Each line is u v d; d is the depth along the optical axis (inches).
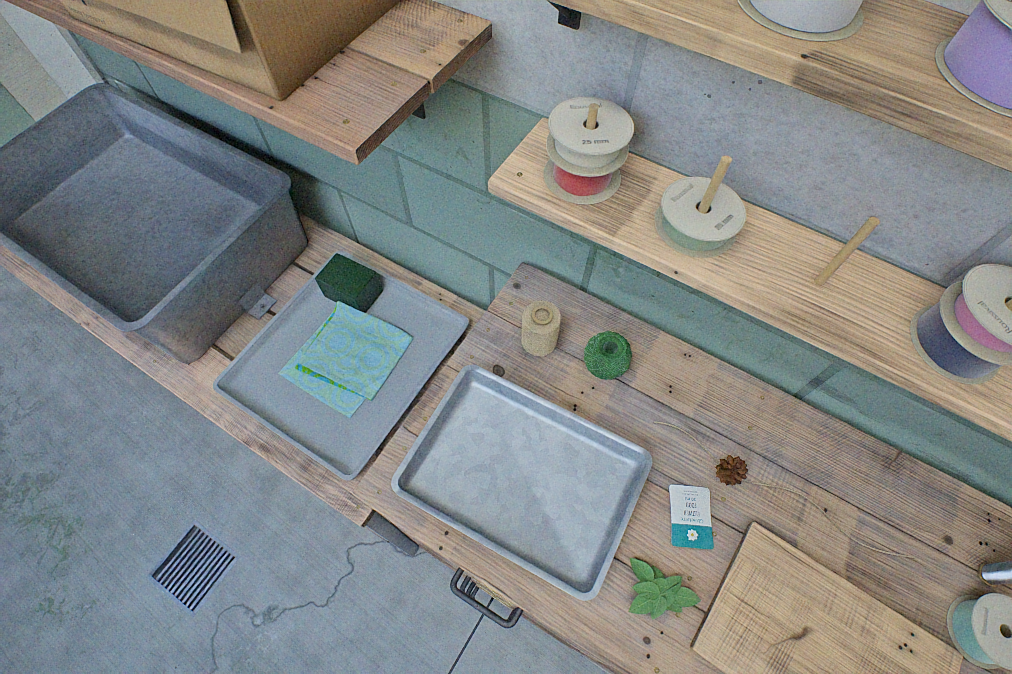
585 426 30.09
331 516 62.86
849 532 28.54
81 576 59.24
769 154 21.93
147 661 55.30
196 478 64.85
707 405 32.10
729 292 21.02
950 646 25.81
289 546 61.19
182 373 43.26
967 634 25.19
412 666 55.51
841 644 25.33
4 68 76.38
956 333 18.07
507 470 30.01
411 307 46.20
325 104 20.35
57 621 56.94
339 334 44.70
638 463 29.88
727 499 29.42
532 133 25.24
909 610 26.65
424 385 42.88
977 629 24.65
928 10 14.29
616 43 21.82
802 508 29.17
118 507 63.04
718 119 21.97
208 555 60.61
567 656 56.04
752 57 13.65
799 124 20.28
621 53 22.06
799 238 22.30
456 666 55.55
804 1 12.90
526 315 31.17
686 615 26.63
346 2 20.97
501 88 27.08
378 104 20.35
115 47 23.01
